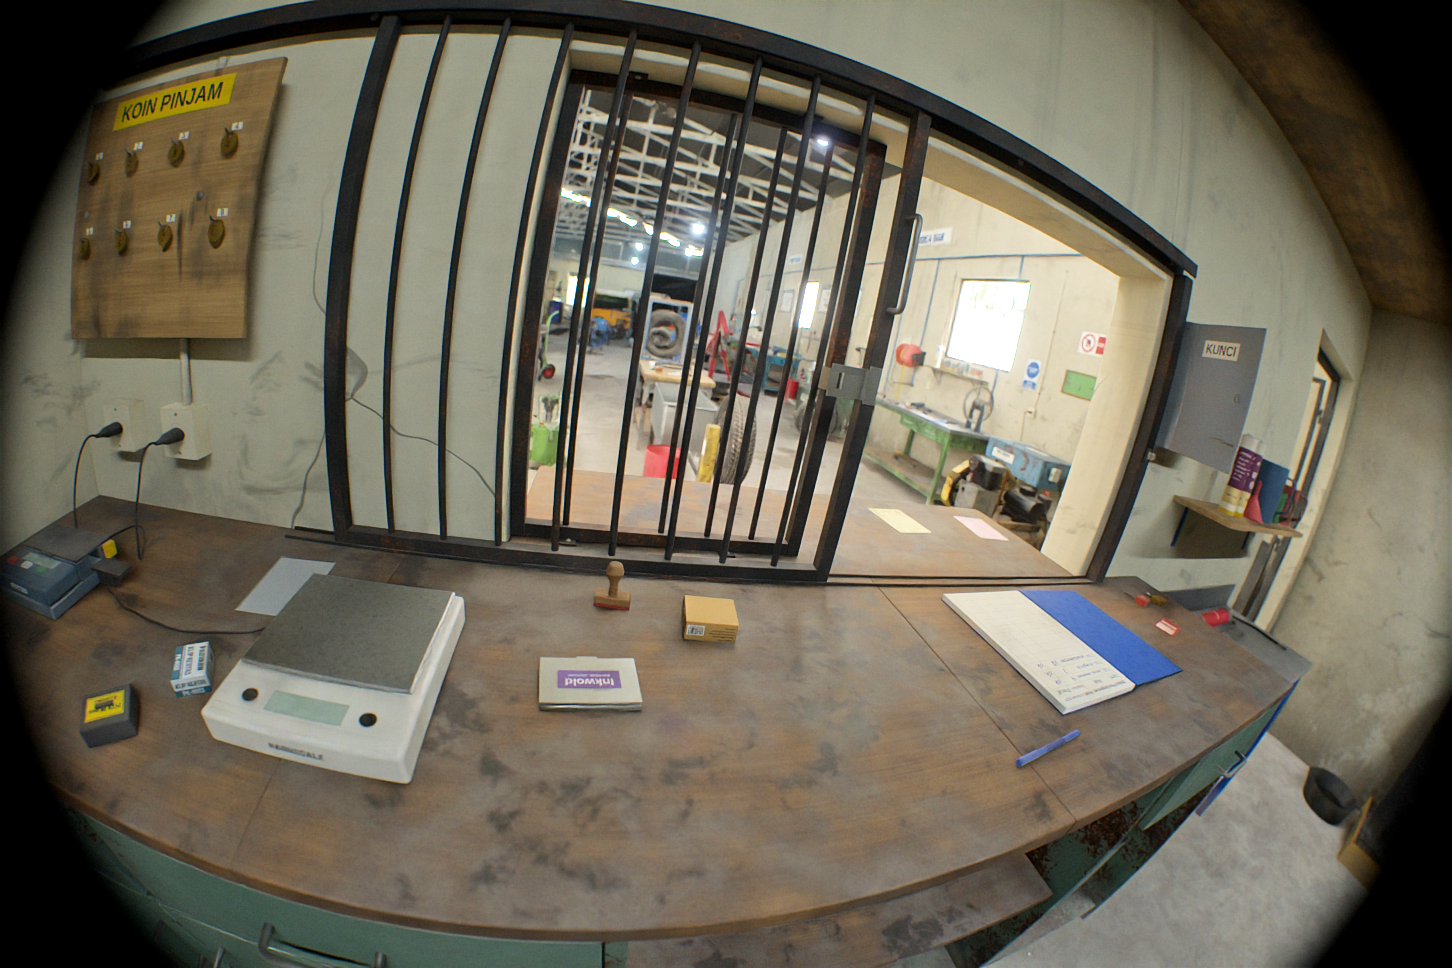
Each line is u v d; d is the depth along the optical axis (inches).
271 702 12.39
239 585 19.05
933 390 230.23
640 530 34.76
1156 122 28.50
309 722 12.45
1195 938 31.54
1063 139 27.84
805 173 340.29
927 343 236.63
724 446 33.78
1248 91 28.67
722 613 26.58
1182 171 30.72
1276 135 31.48
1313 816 44.22
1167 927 34.55
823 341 28.72
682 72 22.94
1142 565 46.88
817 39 22.79
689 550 35.59
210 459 22.56
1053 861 28.30
